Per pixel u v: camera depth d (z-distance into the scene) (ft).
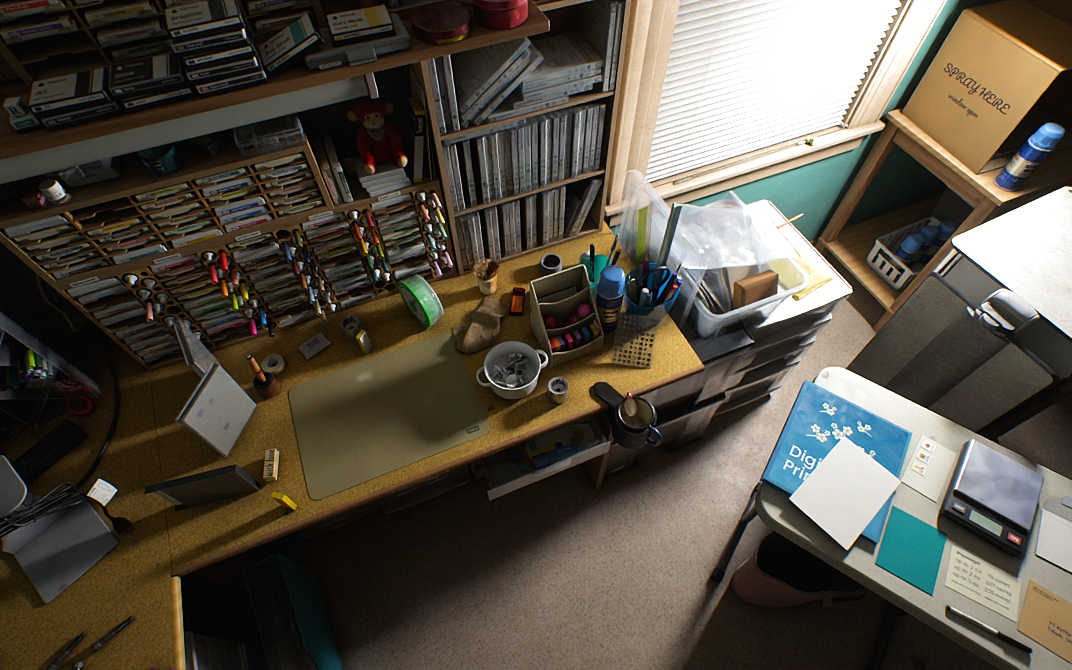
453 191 4.199
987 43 5.248
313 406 4.257
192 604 5.187
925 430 4.219
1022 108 5.127
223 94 2.742
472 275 4.965
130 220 3.424
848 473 3.988
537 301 4.162
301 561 6.012
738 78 5.184
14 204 3.215
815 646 5.497
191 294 4.027
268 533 3.736
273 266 4.157
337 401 4.278
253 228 3.801
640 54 4.409
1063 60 4.860
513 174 4.293
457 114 3.704
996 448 4.132
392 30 2.869
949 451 4.120
